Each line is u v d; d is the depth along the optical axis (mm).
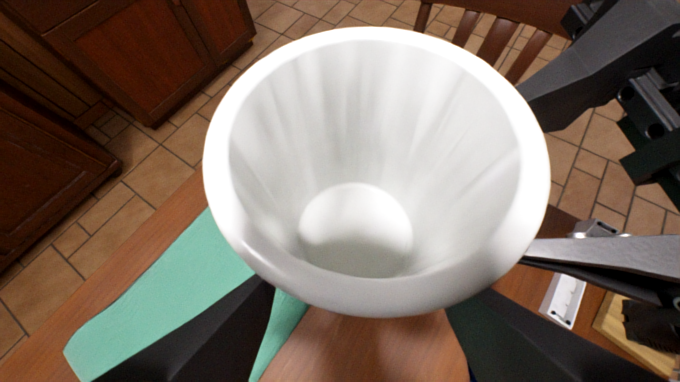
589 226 390
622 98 111
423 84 84
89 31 992
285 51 75
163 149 1425
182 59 1346
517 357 60
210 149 60
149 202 1297
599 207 1188
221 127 63
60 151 1055
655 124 101
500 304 70
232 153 64
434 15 1788
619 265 76
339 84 92
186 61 1369
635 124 107
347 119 109
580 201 1203
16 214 1043
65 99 1362
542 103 107
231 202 54
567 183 1243
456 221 86
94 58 1047
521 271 397
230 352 70
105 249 1207
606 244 79
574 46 102
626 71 101
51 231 1255
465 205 82
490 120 69
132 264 427
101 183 1353
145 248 437
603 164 1275
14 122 901
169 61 1297
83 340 364
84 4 939
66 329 391
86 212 1291
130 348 364
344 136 119
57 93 1324
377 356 360
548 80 102
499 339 66
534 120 60
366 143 124
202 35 1361
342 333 373
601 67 95
